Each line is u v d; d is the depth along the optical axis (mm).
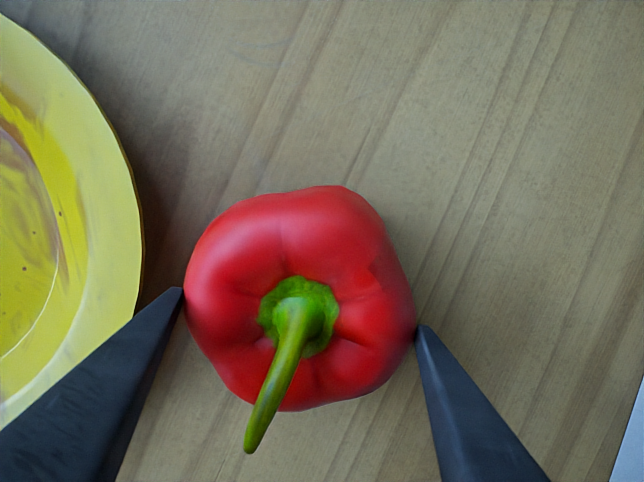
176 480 241
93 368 135
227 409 241
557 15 241
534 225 249
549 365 257
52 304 220
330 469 249
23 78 200
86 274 211
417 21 234
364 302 171
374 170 238
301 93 231
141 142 225
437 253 245
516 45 240
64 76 199
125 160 204
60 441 113
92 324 211
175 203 229
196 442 240
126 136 224
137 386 134
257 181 232
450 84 238
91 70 220
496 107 242
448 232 245
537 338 255
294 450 246
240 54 226
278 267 170
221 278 172
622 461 266
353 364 180
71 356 212
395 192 240
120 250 209
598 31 244
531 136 245
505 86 241
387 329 173
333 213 169
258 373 179
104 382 132
